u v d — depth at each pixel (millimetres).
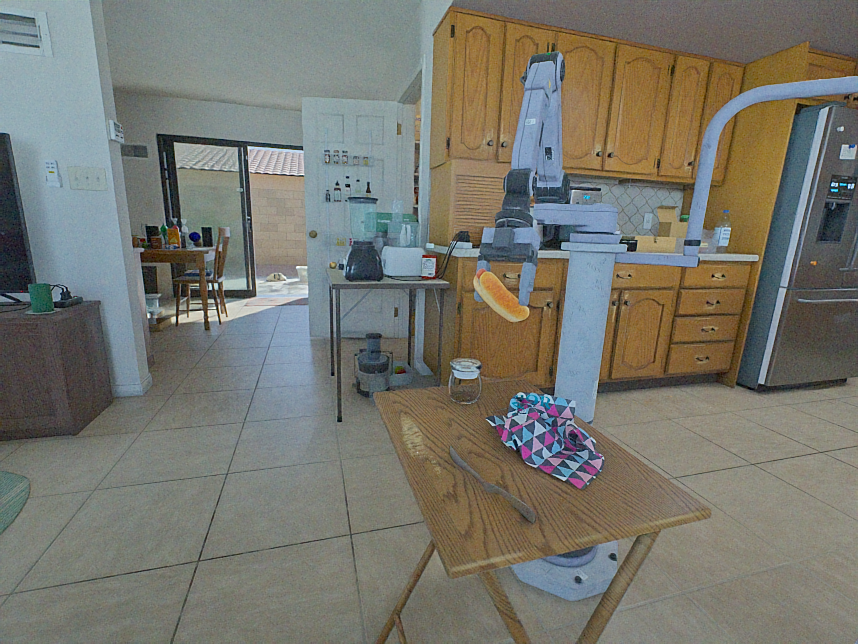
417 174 4262
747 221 2650
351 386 2586
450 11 2076
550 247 2355
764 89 892
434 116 2385
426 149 2562
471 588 1157
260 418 2121
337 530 1359
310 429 2025
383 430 2040
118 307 2226
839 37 2256
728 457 1898
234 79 4127
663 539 1369
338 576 1181
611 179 2887
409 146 3402
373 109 3263
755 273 2612
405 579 1179
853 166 2395
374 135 3309
